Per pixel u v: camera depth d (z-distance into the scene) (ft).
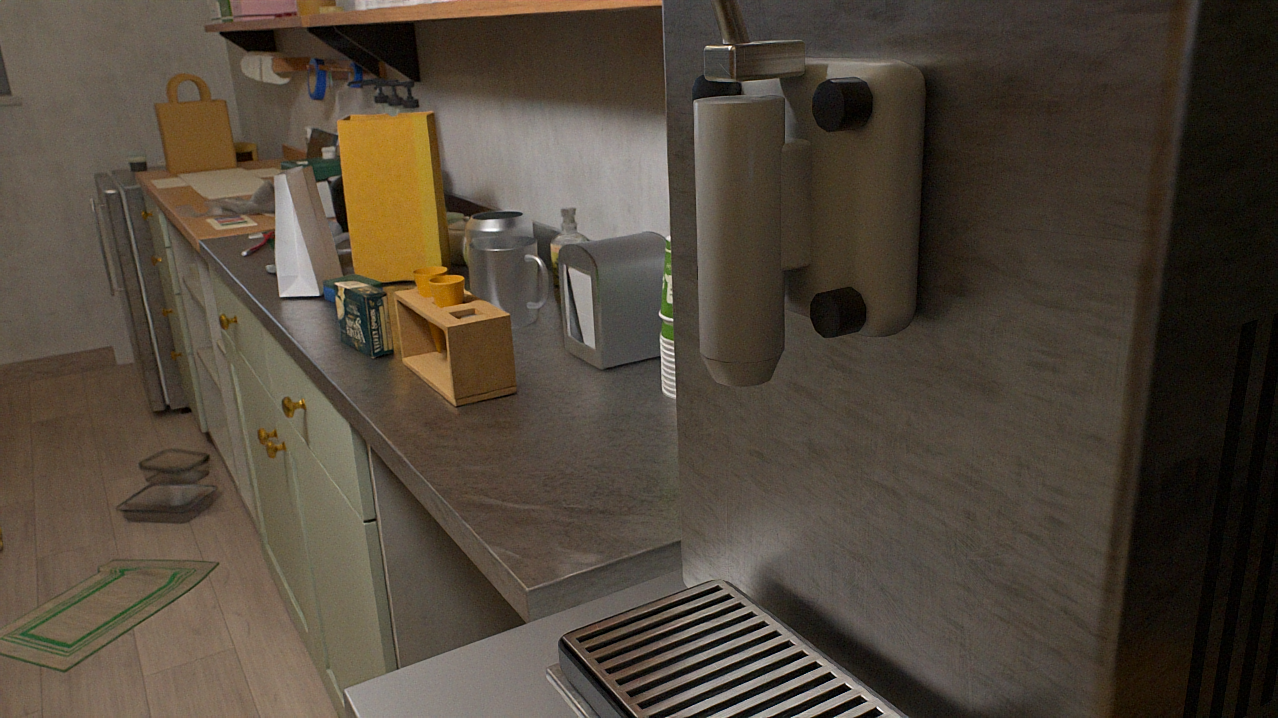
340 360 4.533
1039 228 1.333
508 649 2.387
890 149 1.419
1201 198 1.210
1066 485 1.379
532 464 3.377
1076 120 1.254
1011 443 1.447
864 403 1.707
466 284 5.763
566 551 2.814
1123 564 1.341
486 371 3.938
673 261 2.153
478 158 6.750
